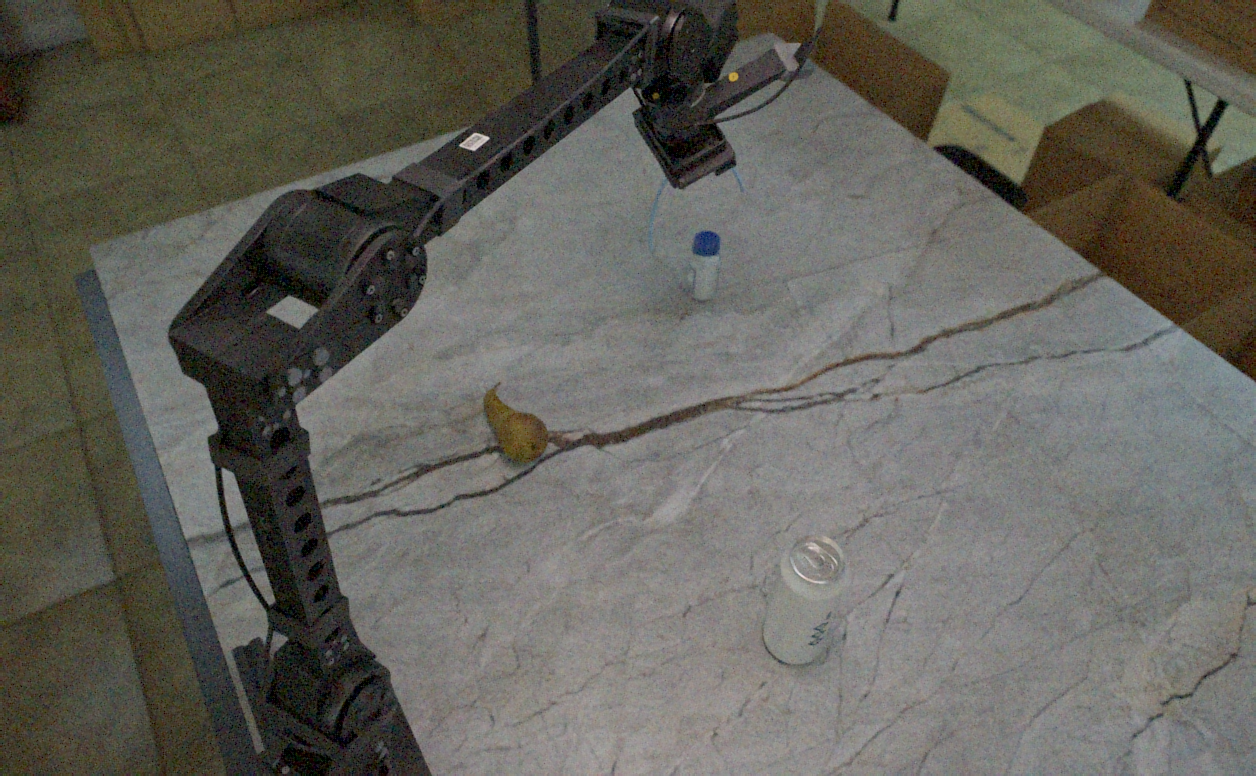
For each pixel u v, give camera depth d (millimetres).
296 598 643
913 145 1604
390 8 3372
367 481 1121
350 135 2841
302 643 677
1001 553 1068
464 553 1057
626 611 1012
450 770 898
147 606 1791
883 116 1662
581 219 1457
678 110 863
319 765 793
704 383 1234
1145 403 1222
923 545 1073
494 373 1240
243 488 580
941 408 1211
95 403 2124
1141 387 1241
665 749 915
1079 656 986
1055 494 1124
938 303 1342
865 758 912
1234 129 2935
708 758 909
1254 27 1716
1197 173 2338
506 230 1436
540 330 1294
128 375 1232
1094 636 1001
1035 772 905
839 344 1285
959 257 1410
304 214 537
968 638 997
